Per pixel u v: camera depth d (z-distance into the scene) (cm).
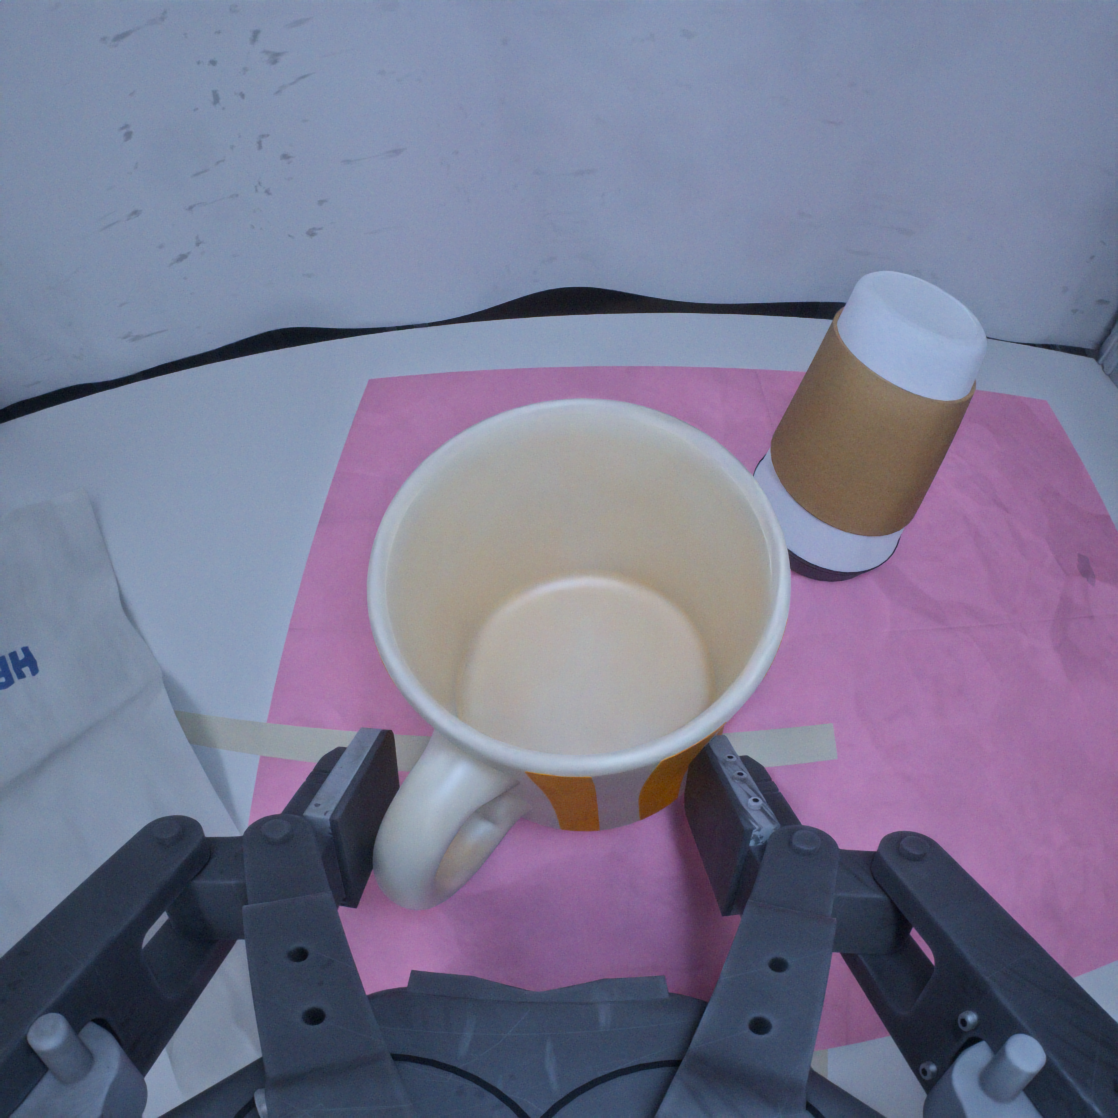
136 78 16.4
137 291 27.4
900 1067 10.1
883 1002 5.5
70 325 28.3
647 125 21.3
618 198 25.6
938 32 14.3
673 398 25.5
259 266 28.2
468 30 17.4
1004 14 12.3
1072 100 13.8
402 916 14.7
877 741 16.3
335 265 27.3
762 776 10.2
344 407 27.3
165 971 5.6
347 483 24.4
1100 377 25.5
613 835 15.8
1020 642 17.2
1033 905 11.9
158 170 21.2
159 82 17.0
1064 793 13.7
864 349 12.9
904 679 17.3
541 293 179.2
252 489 24.9
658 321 29.0
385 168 22.2
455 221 25.6
